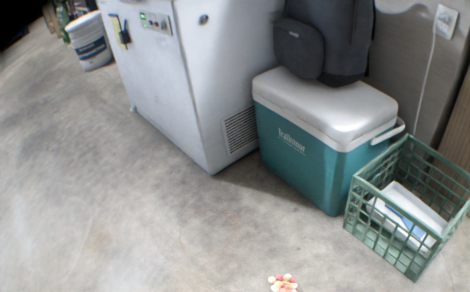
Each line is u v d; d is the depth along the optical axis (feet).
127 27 2.994
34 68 7.335
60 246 3.998
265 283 3.792
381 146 3.586
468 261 3.964
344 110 3.047
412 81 3.299
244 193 4.327
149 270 3.844
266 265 3.886
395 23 2.811
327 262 3.913
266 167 4.529
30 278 3.783
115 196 4.347
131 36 3.107
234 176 4.457
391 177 4.263
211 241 4.014
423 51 2.869
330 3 2.265
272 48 3.320
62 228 4.130
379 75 3.580
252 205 4.243
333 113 3.018
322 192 3.908
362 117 3.005
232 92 3.494
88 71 6.370
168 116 4.073
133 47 3.305
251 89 3.653
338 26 2.450
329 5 2.284
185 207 4.234
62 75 6.531
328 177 3.600
